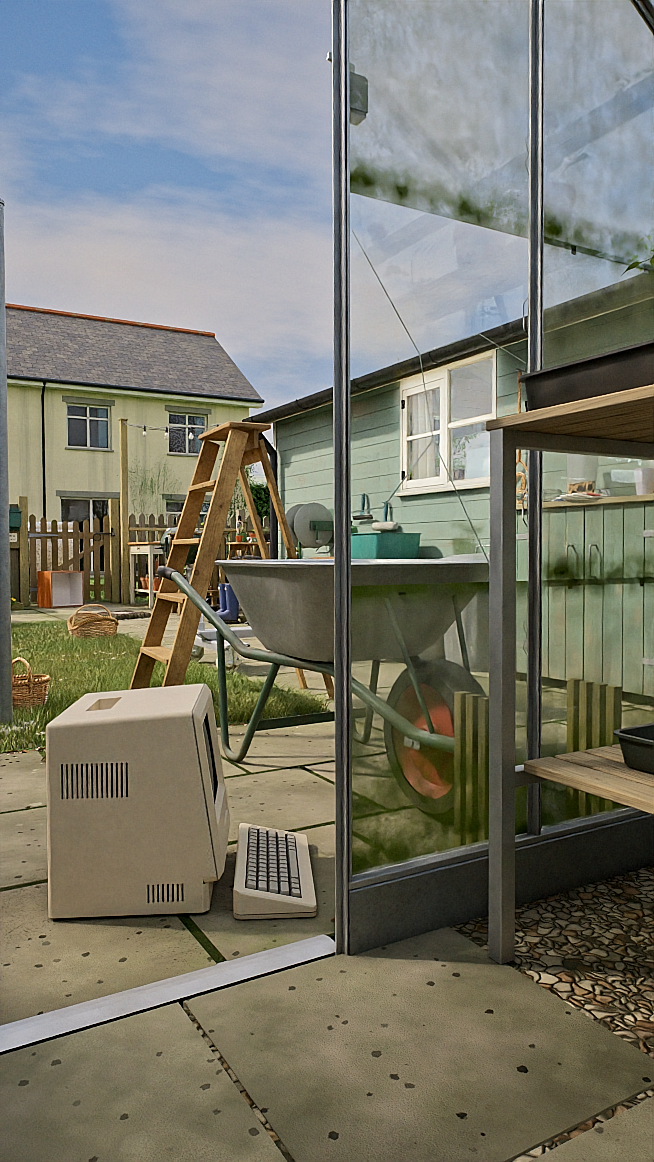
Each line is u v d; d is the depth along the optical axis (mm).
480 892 1308
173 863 1311
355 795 1969
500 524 1136
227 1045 970
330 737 2581
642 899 1374
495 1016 1028
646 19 1483
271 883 1348
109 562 9428
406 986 1099
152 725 1301
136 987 1103
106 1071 921
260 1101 871
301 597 1858
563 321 3738
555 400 1091
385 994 1080
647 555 3014
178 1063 935
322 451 6065
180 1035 989
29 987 1104
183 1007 1069
